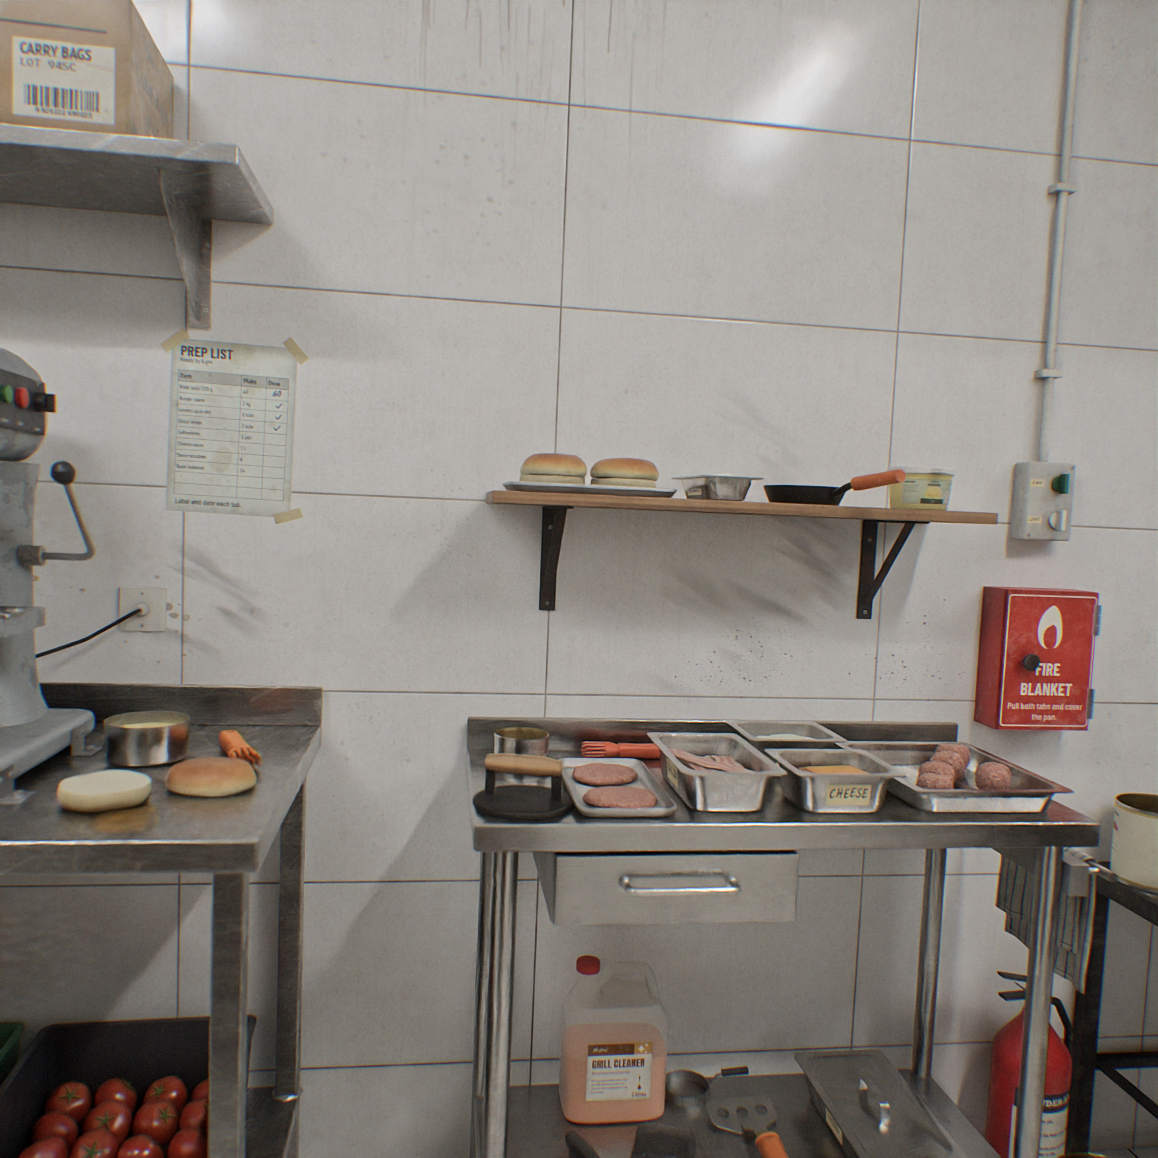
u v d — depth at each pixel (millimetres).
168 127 1597
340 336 1707
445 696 1783
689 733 1689
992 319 1875
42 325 1638
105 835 1134
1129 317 1915
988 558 1913
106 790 1222
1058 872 1521
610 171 1751
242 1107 1207
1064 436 1915
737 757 1640
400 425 1734
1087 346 1907
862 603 1874
